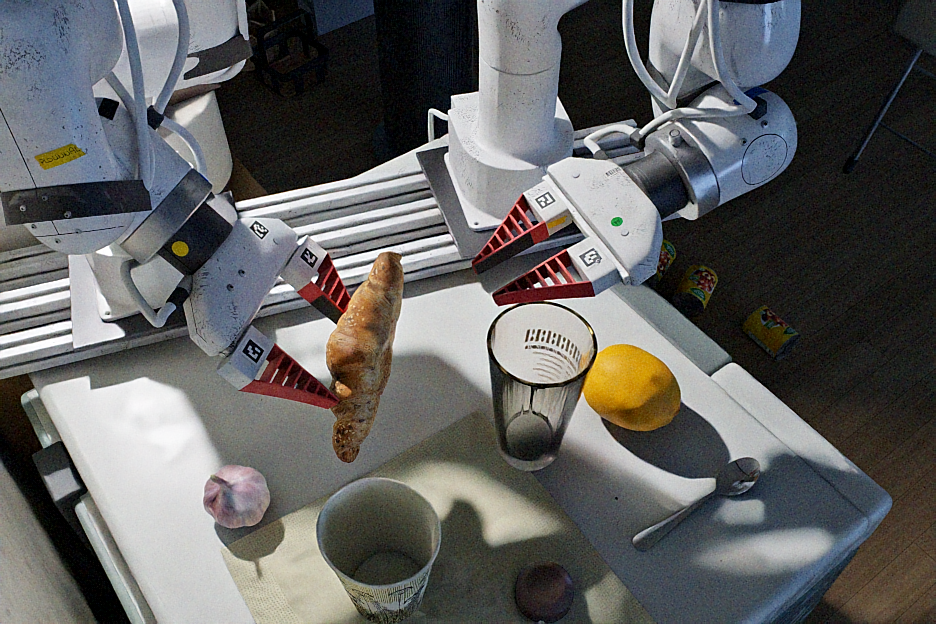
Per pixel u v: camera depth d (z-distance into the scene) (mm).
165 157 619
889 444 1853
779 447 823
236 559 752
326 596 731
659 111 744
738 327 2054
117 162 570
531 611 706
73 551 1256
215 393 862
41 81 515
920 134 2501
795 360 1993
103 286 879
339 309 721
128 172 583
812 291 2125
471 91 2297
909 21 1809
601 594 732
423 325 917
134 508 783
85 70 535
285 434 832
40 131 527
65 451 906
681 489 795
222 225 647
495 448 822
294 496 791
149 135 604
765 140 682
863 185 2365
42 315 909
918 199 2330
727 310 2087
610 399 795
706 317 2073
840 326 2056
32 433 1116
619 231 680
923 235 2245
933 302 2102
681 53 678
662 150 699
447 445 824
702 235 2246
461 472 805
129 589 822
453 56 2141
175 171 619
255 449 822
